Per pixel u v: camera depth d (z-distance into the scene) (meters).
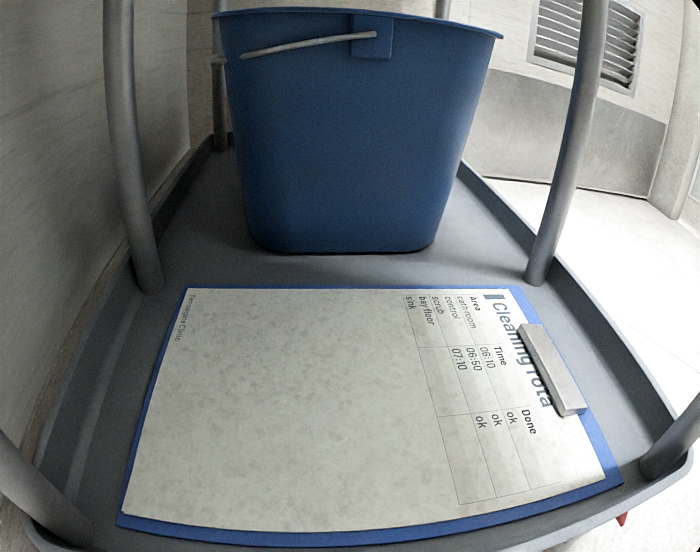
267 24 0.248
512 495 0.191
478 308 0.336
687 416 0.162
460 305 0.338
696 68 0.697
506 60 0.800
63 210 0.293
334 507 0.187
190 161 0.532
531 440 0.223
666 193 0.975
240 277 0.360
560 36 0.766
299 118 0.303
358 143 0.323
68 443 0.184
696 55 0.675
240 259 0.384
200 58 0.642
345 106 0.300
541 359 0.274
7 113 0.184
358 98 0.297
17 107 0.195
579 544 0.252
